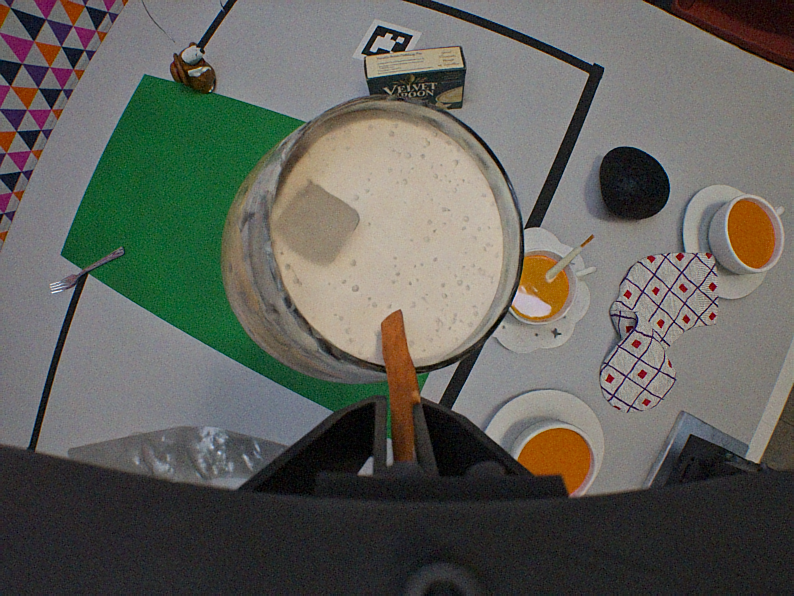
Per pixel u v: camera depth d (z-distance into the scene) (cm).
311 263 11.9
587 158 48.9
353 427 9.1
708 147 47.1
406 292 12.8
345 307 12.1
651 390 44.6
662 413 46.4
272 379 51.3
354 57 52.6
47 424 55.2
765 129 46.2
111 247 54.8
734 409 45.1
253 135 53.2
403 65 42.7
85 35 54.7
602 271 48.1
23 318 56.6
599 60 49.3
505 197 13.0
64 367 55.2
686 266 44.8
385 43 52.3
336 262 12.1
